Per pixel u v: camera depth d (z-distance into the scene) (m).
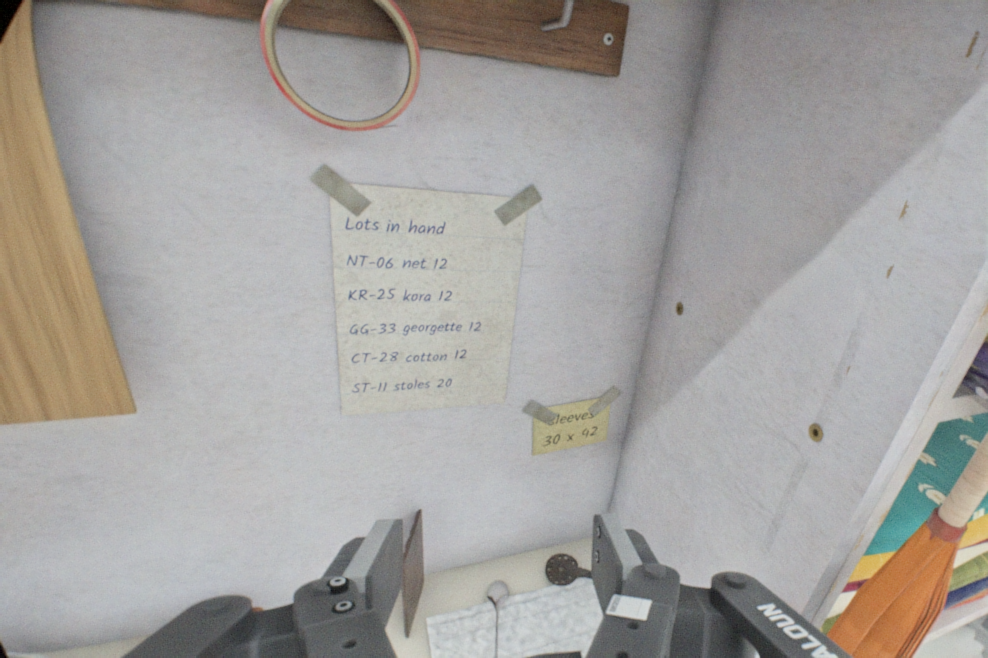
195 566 0.498
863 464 0.328
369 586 0.121
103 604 0.479
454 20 0.352
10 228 0.297
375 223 0.409
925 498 0.461
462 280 0.461
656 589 0.119
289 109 0.353
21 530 0.416
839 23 0.323
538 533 0.670
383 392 0.484
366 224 0.407
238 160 0.355
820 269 0.350
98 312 0.336
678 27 0.427
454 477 0.570
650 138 0.466
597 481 0.665
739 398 0.437
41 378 0.340
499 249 0.460
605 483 0.673
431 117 0.389
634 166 0.473
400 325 0.459
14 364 0.330
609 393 0.598
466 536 0.622
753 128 0.400
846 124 0.323
